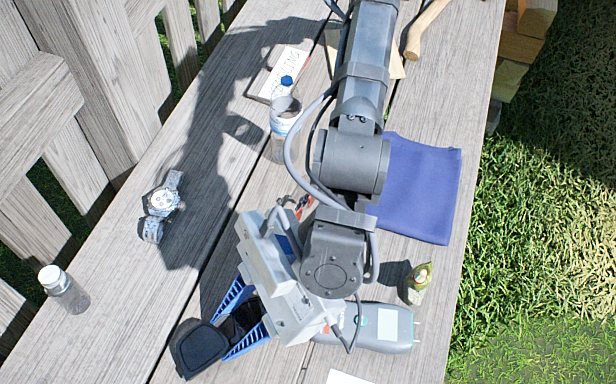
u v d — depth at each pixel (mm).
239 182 777
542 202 1815
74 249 841
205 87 887
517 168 1847
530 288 1617
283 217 446
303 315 507
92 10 571
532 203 1809
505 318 1491
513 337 1458
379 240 736
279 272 451
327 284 439
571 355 1502
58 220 773
